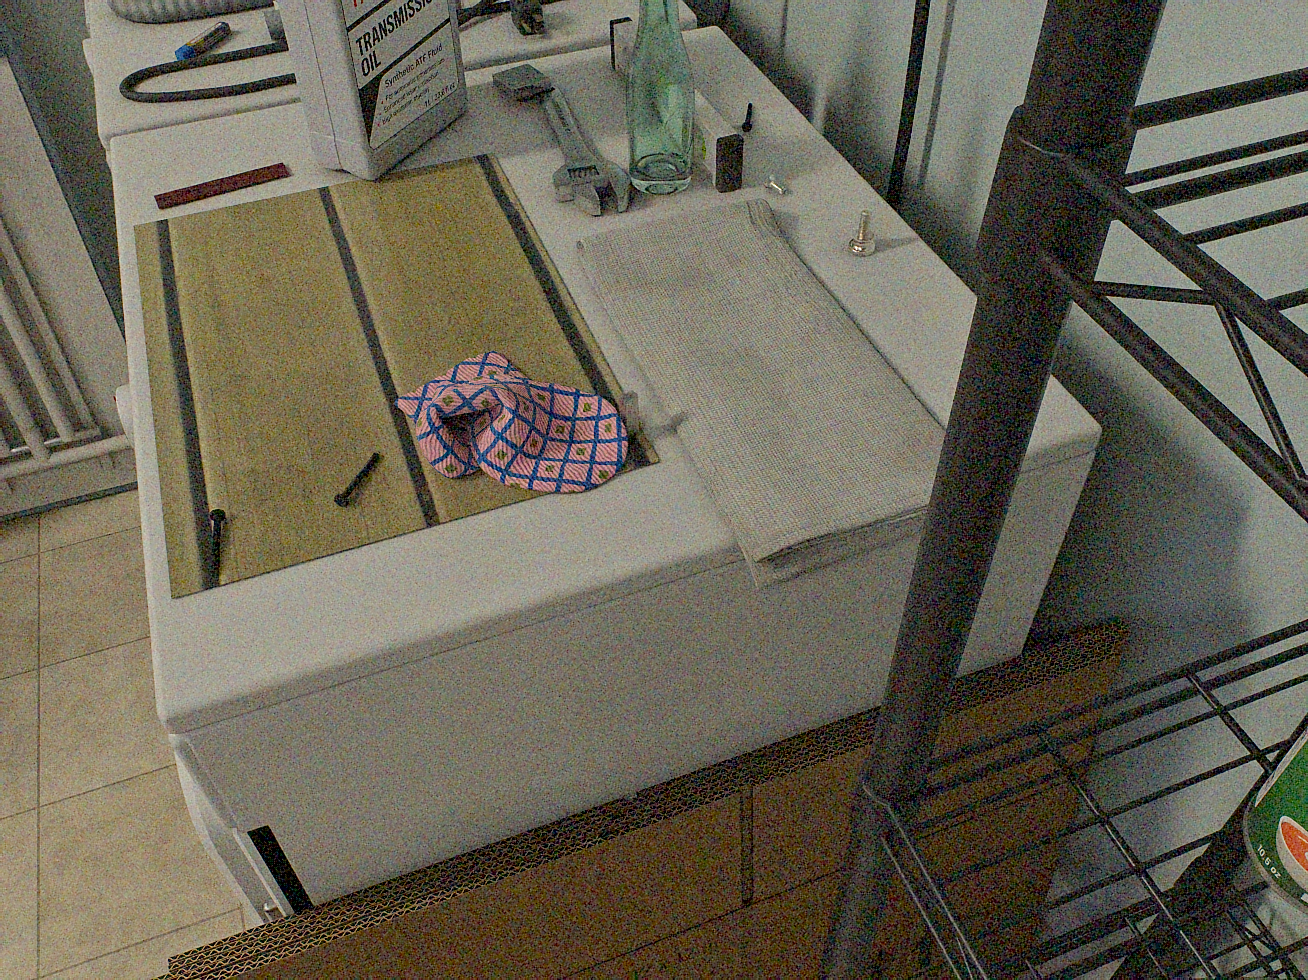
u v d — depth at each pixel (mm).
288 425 684
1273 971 820
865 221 787
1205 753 880
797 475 638
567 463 652
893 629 748
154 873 1377
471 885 727
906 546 684
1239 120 685
